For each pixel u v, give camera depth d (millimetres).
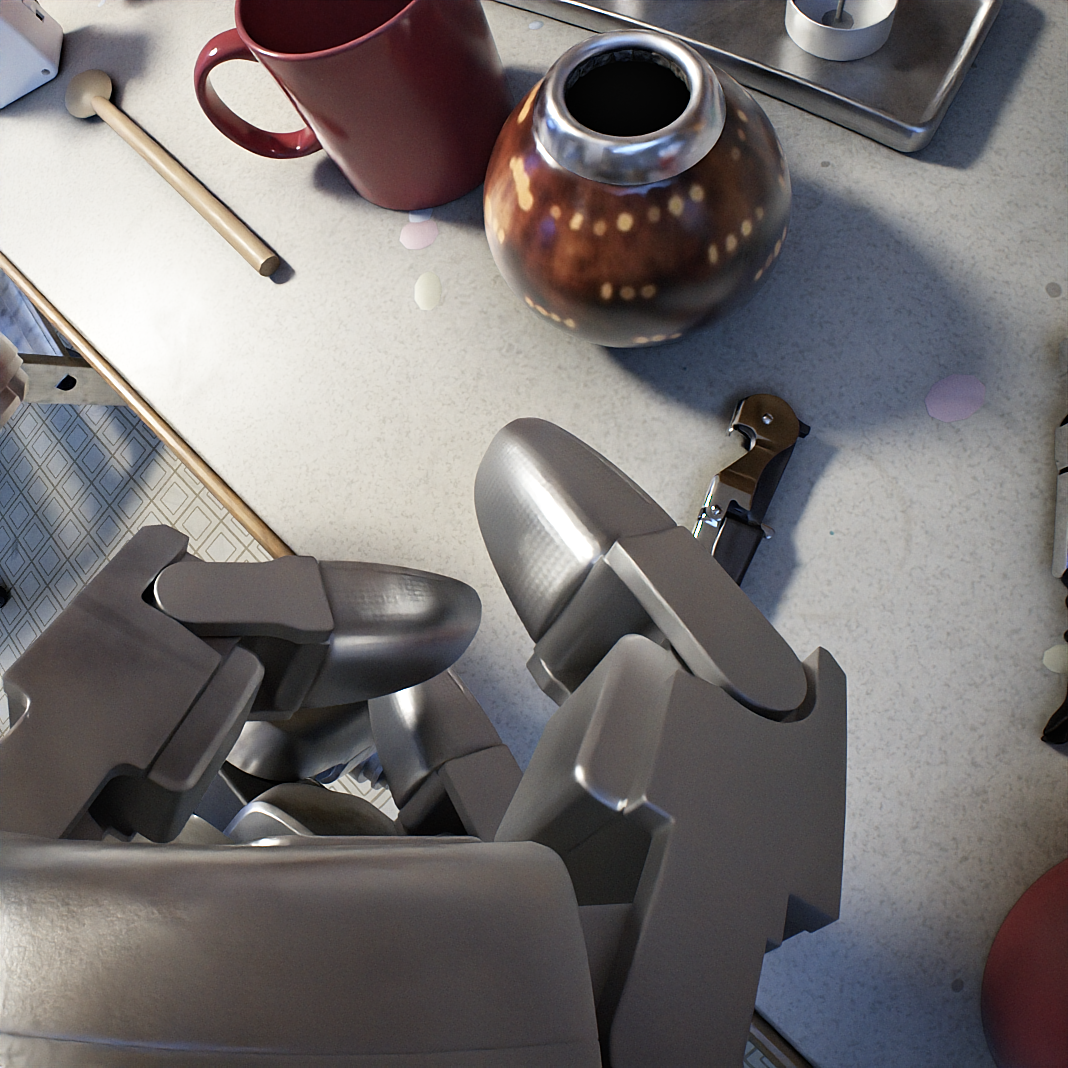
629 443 221
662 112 216
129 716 85
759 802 54
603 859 60
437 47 215
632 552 80
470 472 248
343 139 257
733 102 160
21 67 461
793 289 203
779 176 164
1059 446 143
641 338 194
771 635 71
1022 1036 95
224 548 1334
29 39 441
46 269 411
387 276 290
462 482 249
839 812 53
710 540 188
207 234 350
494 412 250
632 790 58
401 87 225
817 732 61
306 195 325
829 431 187
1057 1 165
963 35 181
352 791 1070
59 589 1520
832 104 198
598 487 91
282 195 332
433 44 214
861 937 141
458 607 112
